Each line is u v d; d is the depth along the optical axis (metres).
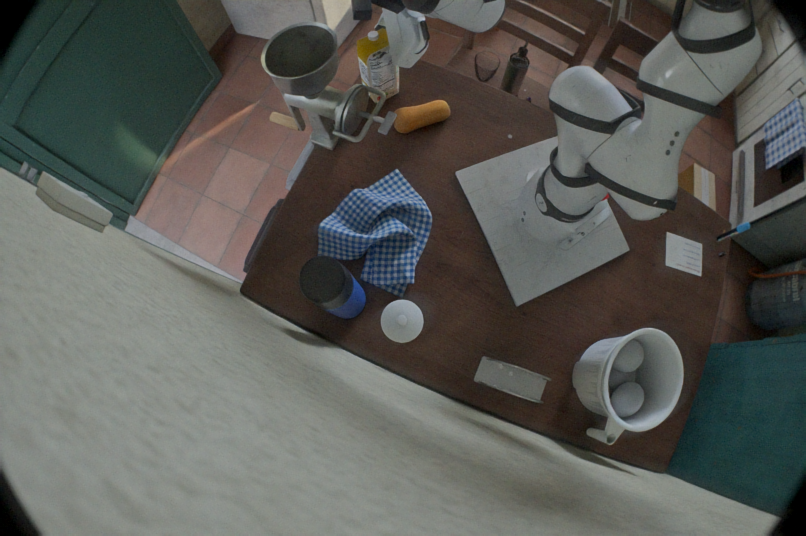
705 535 0.211
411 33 0.647
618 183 0.500
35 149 0.913
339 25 1.649
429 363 0.808
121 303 0.214
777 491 0.415
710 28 0.299
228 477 0.102
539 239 0.841
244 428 0.150
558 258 0.836
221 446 0.121
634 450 0.759
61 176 1.135
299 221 0.866
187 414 0.130
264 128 1.738
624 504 0.288
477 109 0.916
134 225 1.660
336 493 0.131
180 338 0.228
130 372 0.131
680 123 0.403
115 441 0.081
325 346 0.700
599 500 0.281
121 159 1.422
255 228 1.646
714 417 0.755
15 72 0.676
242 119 1.752
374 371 0.674
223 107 1.769
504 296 0.832
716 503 0.439
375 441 0.232
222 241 1.637
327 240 0.827
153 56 1.294
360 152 0.895
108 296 0.208
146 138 1.520
